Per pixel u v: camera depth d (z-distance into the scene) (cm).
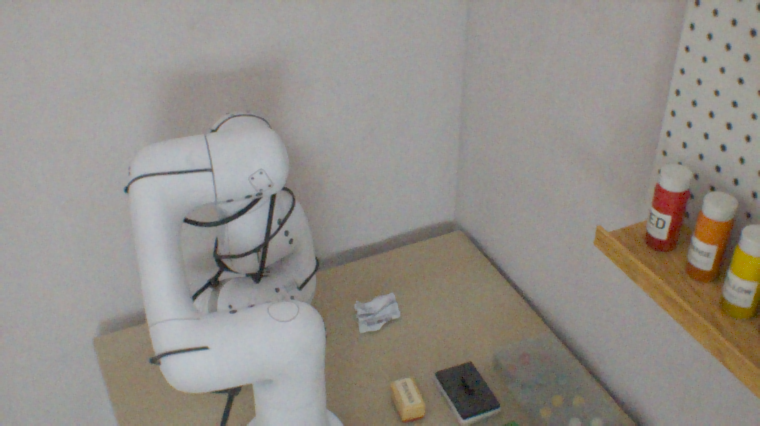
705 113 91.4
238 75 126.6
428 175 152.4
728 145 89.6
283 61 128.6
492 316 137.5
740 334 84.3
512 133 134.6
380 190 149.5
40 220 125.0
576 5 112.6
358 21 130.5
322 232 148.7
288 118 134.0
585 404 123.4
